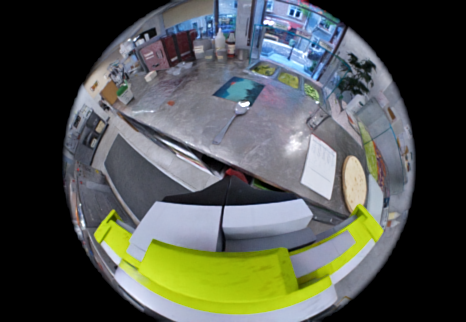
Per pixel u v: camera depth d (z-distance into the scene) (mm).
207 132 310
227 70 443
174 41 289
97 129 937
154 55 324
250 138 312
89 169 466
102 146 1146
